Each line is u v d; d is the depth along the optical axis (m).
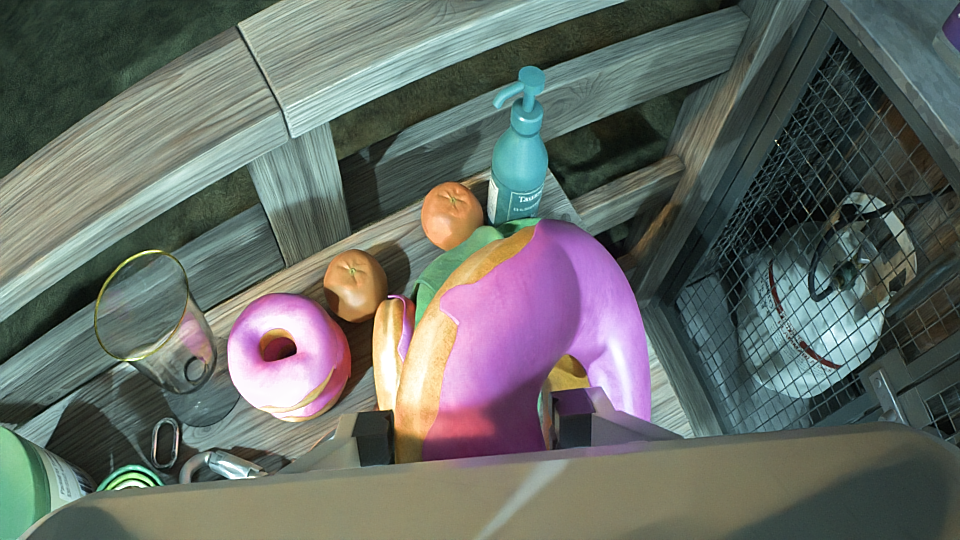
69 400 0.638
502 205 0.465
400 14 0.421
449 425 0.121
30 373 0.700
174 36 1.910
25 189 0.512
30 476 0.470
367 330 0.544
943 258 0.382
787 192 0.972
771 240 1.055
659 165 0.775
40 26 2.247
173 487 0.124
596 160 1.310
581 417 0.119
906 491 0.052
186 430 0.581
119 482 0.543
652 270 1.013
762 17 0.461
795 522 0.058
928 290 0.419
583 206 0.807
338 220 0.616
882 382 0.534
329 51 0.434
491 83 1.457
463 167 0.638
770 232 1.036
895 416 0.519
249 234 0.632
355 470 0.108
